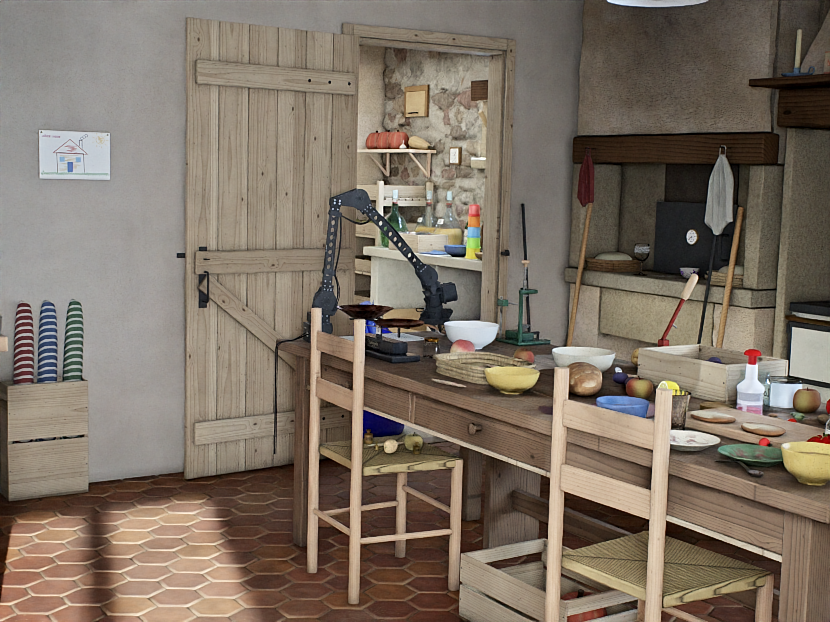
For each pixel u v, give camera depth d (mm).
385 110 9627
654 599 2700
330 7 5638
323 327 4393
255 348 5493
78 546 4394
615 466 2948
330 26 5648
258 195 5417
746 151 5410
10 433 4928
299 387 4403
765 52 5318
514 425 3296
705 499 2694
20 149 4974
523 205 6329
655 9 5899
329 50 5565
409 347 4325
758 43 5346
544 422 3097
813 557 2454
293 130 5493
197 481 5347
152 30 5206
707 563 2953
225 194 5315
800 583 2466
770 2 5291
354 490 3832
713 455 2747
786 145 5244
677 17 5767
